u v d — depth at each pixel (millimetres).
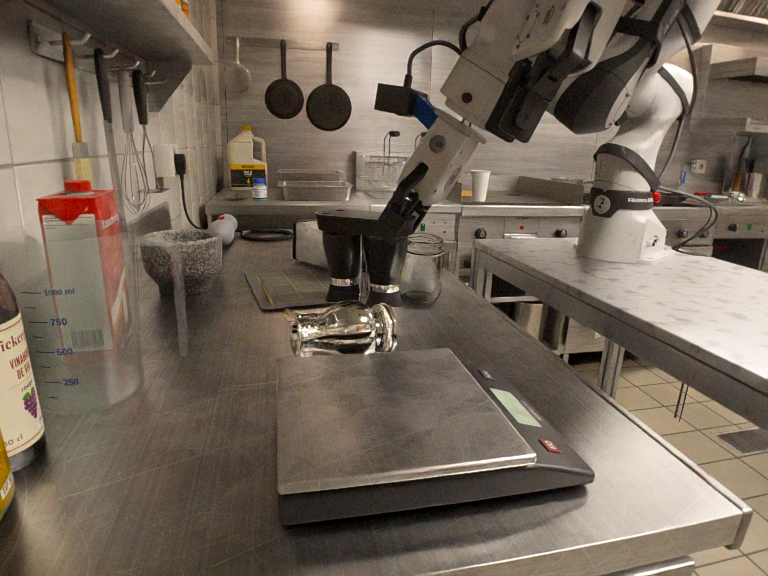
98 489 345
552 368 565
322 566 290
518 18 504
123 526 313
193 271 754
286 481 302
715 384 532
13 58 553
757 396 483
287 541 308
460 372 456
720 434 2022
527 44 431
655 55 593
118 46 947
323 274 920
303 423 366
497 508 342
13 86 554
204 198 2054
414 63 2566
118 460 378
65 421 427
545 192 2522
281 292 805
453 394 416
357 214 677
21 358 350
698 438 1993
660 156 3039
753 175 3041
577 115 565
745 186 3099
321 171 2536
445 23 2538
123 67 883
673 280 835
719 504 346
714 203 2539
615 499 352
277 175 2553
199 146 1961
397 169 2428
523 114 421
